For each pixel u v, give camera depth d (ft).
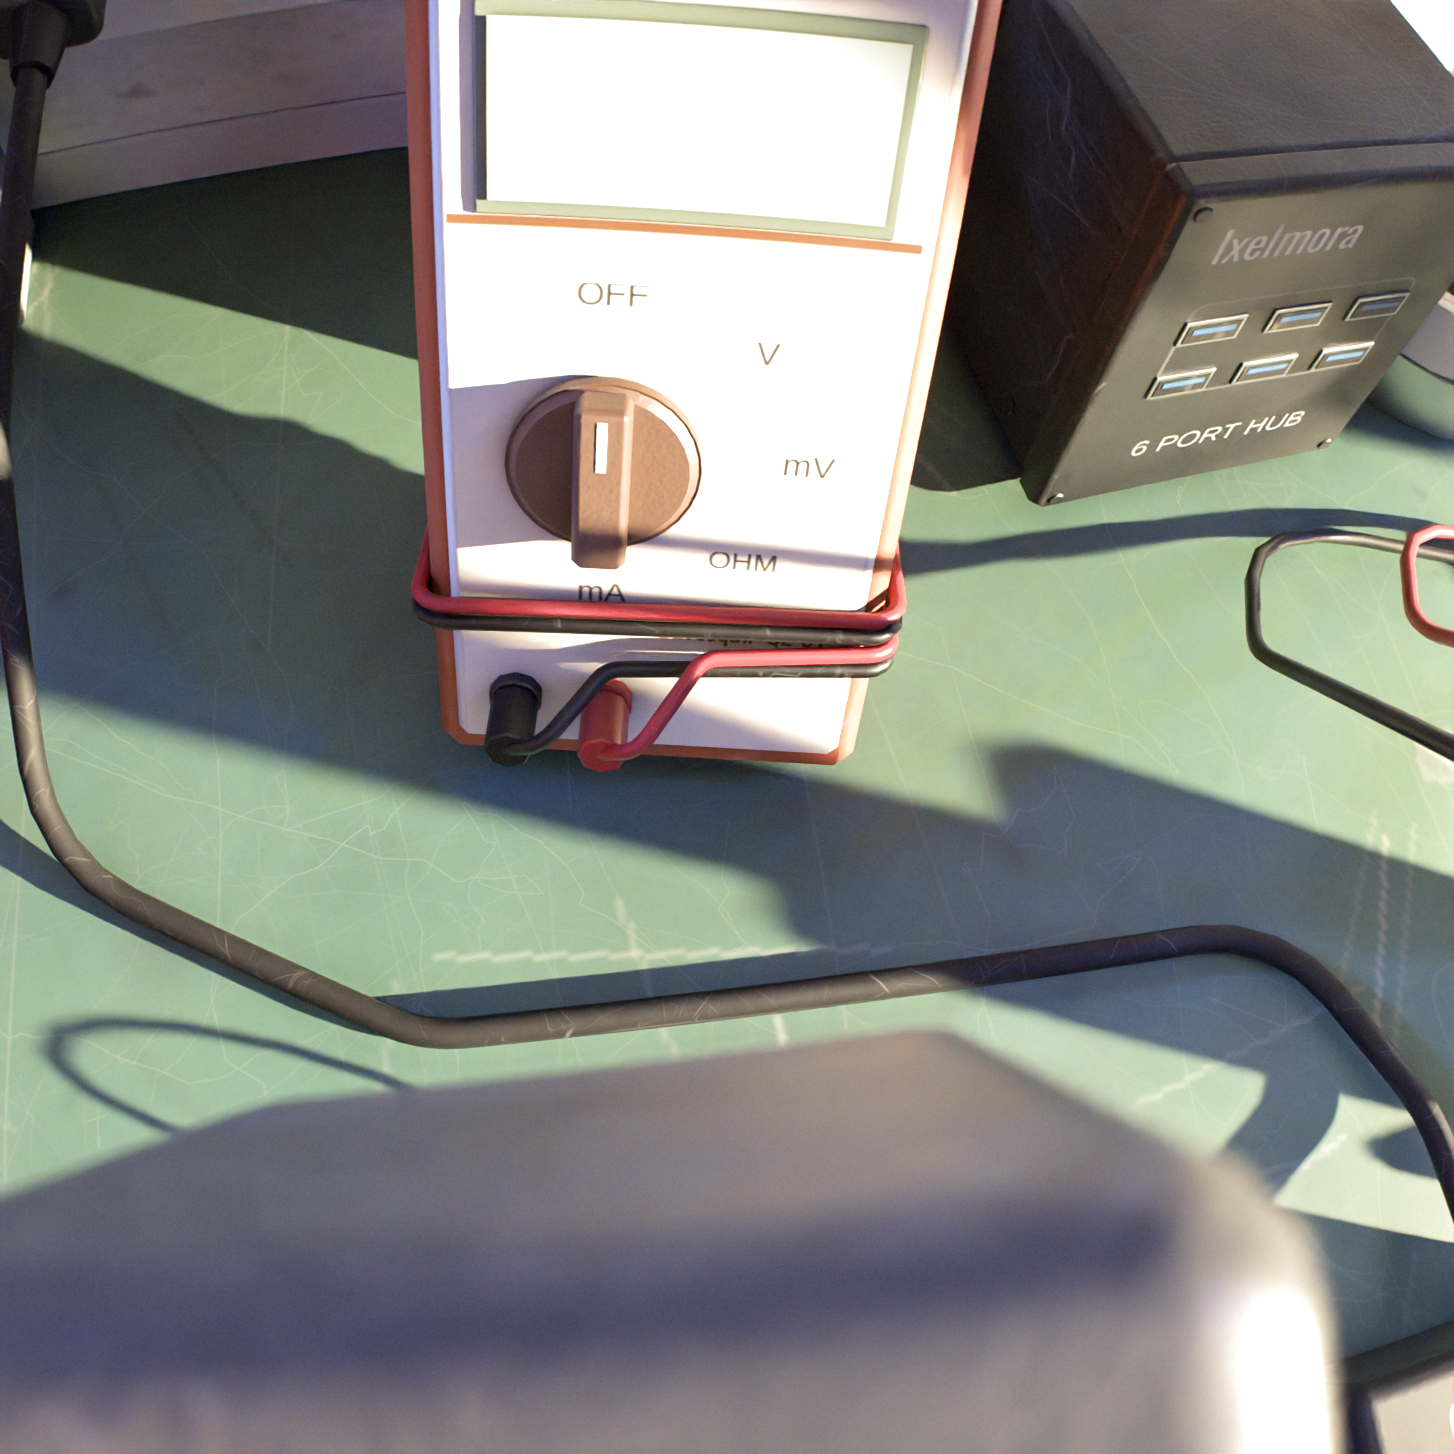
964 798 0.903
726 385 0.651
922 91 0.543
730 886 0.870
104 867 0.847
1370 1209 0.810
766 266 0.605
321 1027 0.819
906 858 0.884
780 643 0.768
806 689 0.793
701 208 0.580
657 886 0.867
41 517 0.943
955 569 0.970
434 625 0.749
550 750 0.898
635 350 0.637
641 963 0.847
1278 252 0.737
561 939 0.850
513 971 0.840
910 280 0.608
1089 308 0.811
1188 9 0.742
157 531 0.943
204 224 1.058
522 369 0.645
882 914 0.869
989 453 1.011
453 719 0.828
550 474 0.671
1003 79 0.823
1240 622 0.970
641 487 0.677
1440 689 0.961
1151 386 0.844
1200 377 0.846
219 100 0.985
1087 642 0.954
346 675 0.909
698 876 0.871
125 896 0.816
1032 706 0.932
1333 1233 0.803
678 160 0.564
